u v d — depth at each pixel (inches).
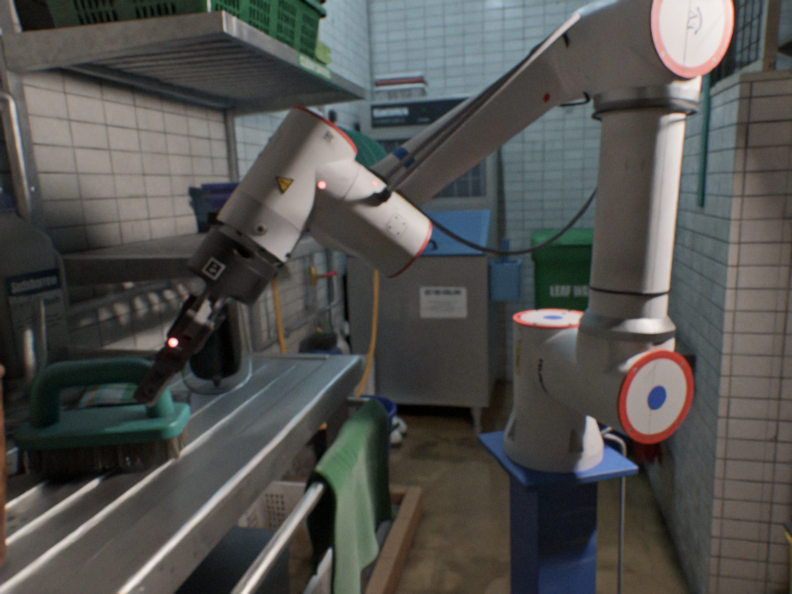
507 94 29.71
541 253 100.76
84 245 46.25
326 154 22.34
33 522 18.62
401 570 66.68
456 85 120.74
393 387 105.18
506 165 121.49
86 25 39.31
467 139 29.01
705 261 57.30
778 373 51.48
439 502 81.68
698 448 59.65
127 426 21.46
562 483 32.57
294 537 67.02
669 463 72.71
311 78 54.55
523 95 29.87
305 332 89.82
